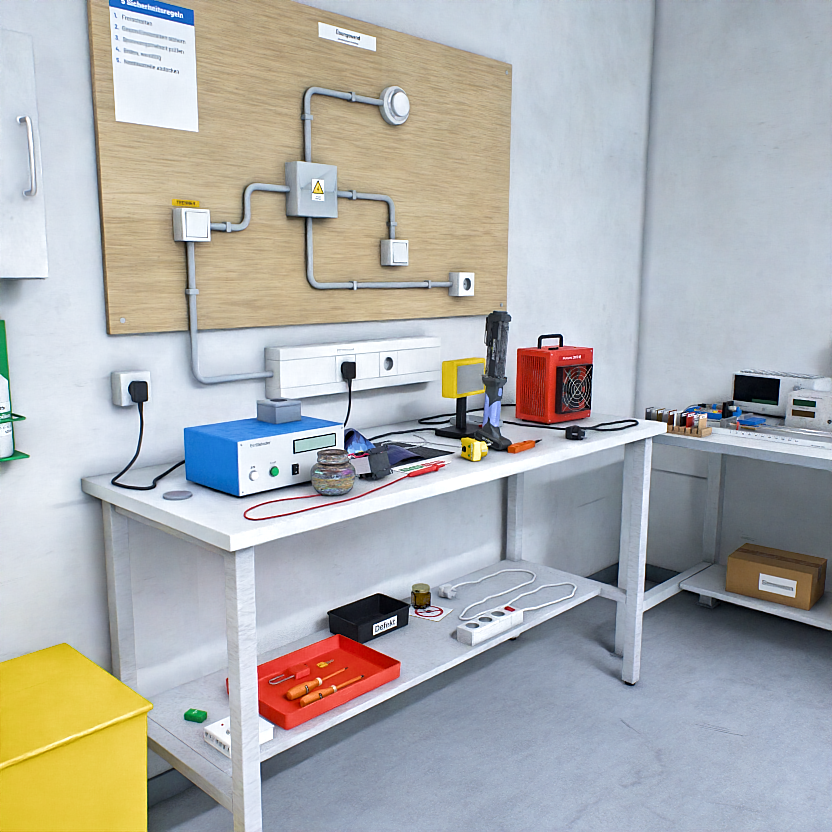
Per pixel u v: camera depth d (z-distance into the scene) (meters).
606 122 3.133
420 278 2.501
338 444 1.836
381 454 1.834
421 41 2.384
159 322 1.911
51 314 1.752
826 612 2.812
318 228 2.204
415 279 2.487
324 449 1.809
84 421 1.832
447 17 2.471
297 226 2.155
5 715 1.504
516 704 2.562
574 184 3.036
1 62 1.486
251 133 2.022
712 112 3.169
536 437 2.311
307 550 2.340
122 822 1.553
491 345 2.129
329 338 2.301
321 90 2.132
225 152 1.978
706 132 3.194
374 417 2.462
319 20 2.123
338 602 2.451
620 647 2.869
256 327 2.125
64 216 1.746
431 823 2.008
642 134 3.325
